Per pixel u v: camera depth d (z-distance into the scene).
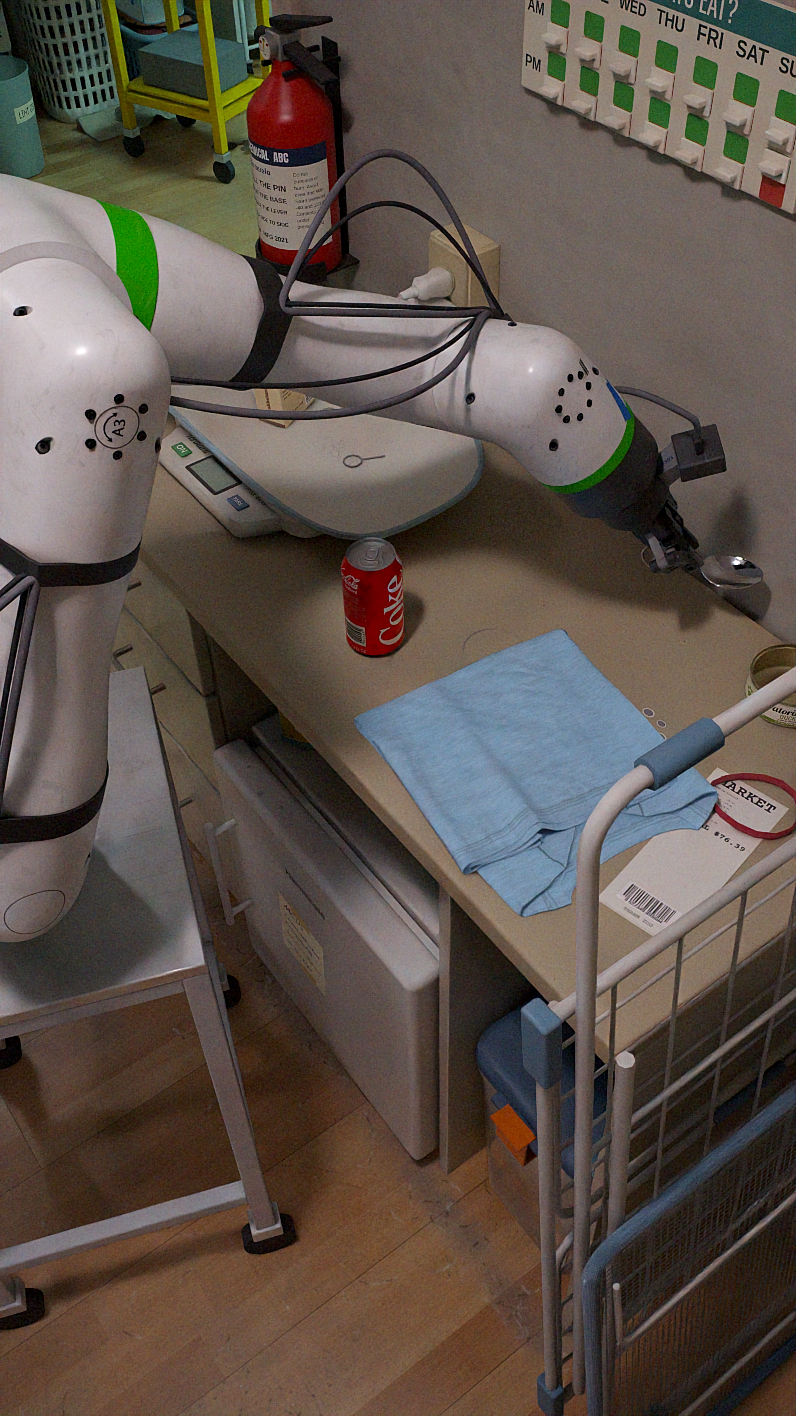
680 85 1.097
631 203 1.225
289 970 1.807
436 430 1.476
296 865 1.514
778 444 1.211
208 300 0.925
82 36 4.003
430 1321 1.620
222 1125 1.806
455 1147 1.698
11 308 0.741
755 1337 1.598
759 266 1.130
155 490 1.519
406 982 1.378
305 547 1.440
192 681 1.575
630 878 1.119
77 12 4.006
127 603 1.663
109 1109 1.827
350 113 1.546
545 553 1.422
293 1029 1.907
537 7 1.194
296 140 1.508
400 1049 1.510
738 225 1.128
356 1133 1.793
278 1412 1.553
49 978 1.132
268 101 1.495
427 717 1.241
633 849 1.141
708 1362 1.423
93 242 0.860
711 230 1.157
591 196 1.266
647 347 1.300
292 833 1.516
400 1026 1.463
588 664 1.269
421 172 1.039
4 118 3.755
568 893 1.108
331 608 1.369
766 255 1.118
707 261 1.178
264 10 3.693
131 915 1.176
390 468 1.454
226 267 0.943
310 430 1.511
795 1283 1.478
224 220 3.692
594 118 1.197
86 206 0.872
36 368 0.715
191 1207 1.525
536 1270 1.660
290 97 1.490
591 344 1.372
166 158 3.987
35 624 0.810
